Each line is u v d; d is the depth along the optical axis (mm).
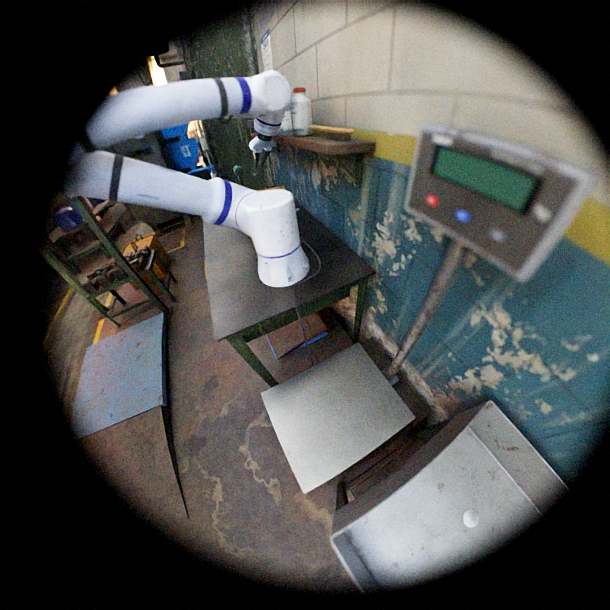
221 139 1176
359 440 616
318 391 738
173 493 719
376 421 660
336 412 684
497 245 233
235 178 1417
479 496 413
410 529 376
